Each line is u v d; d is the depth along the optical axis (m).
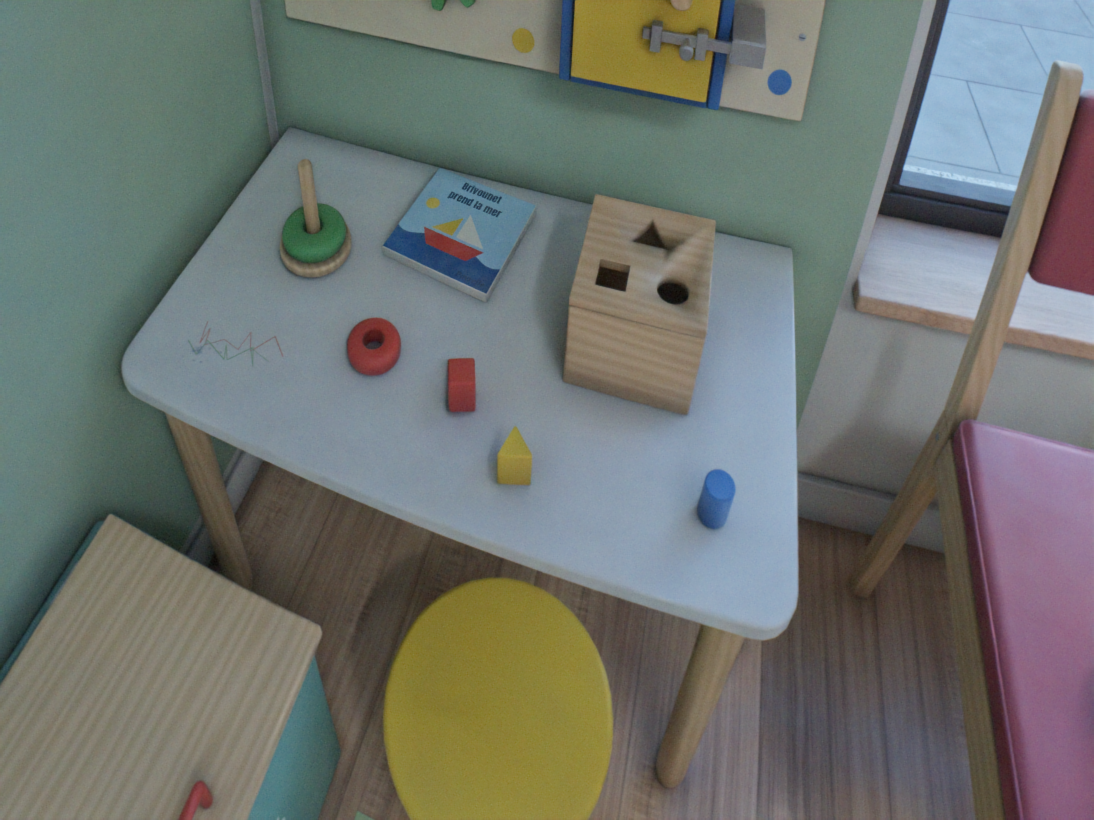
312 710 0.780
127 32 0.862
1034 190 0.724
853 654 0.987
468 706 0.756
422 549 1.155
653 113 0.974
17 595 0.746
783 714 0.935
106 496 0.886
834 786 0.861
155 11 0.908
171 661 0.709
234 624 0.742
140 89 0.895
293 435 0.780
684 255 0.814
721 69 0.841
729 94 0.909
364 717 0.957
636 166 1.015
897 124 0.861
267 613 0.753
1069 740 0.535
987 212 0.994
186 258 1.021
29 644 0.711
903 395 1.010
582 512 0.707
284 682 0.698
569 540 0.685
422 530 1.181
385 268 0.974
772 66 0.875
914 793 0.844
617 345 0.779
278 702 0.683
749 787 0.871
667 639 1.029
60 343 0.793
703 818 0.848
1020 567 0.653
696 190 0.997
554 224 1.032
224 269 0.969
